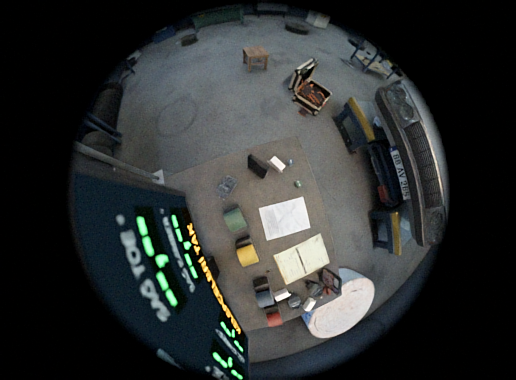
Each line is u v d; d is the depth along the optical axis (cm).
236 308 53.0
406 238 120.9
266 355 137.3
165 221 24.0
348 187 168.1
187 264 25.9
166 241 22.0
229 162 58.9
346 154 172.4
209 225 56.2
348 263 159.0
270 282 55.1
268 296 42.9
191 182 57.3
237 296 53.7
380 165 142.4
